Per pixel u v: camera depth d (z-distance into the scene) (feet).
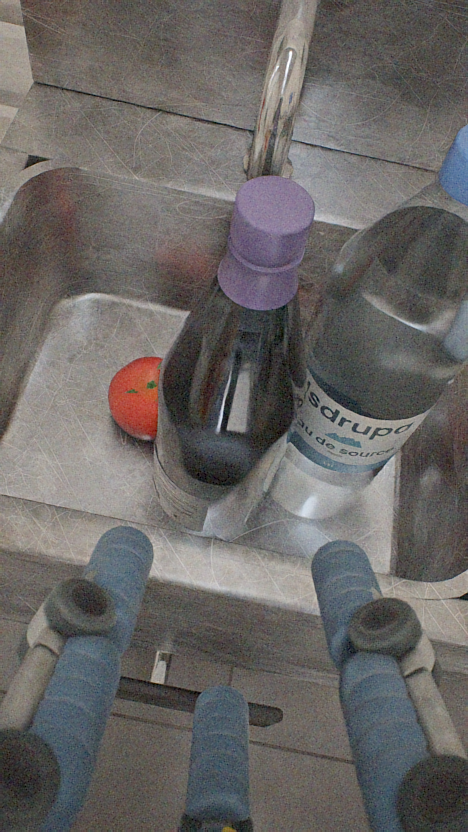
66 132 1.634
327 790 3.484
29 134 1.614
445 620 1.152
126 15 1.511
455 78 1.505
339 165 1.702
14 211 1.520
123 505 1.641
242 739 0.573
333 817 3.427
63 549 1.129
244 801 0.518
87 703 0.376
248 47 1.526
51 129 1.633
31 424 1.717
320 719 3.650
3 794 0.298
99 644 0.420
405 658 0.421
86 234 1.754
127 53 1.591
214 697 0.607
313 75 1.558
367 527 1.694
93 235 1.756
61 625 0.423
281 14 0.991
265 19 1.464
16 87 1.774
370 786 0.347
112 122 1.673
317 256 1.689
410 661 0.417
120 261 1.824
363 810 3.460
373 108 1.605
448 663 1.292
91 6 1.507
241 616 1.249
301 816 3.411
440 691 3.804
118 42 1.571
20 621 1.763
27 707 0.360
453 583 1.184
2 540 1.124
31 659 0.394
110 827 3.285
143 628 1.536
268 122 0.995
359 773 0.364
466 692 3.819
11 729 0.328
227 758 0.543
